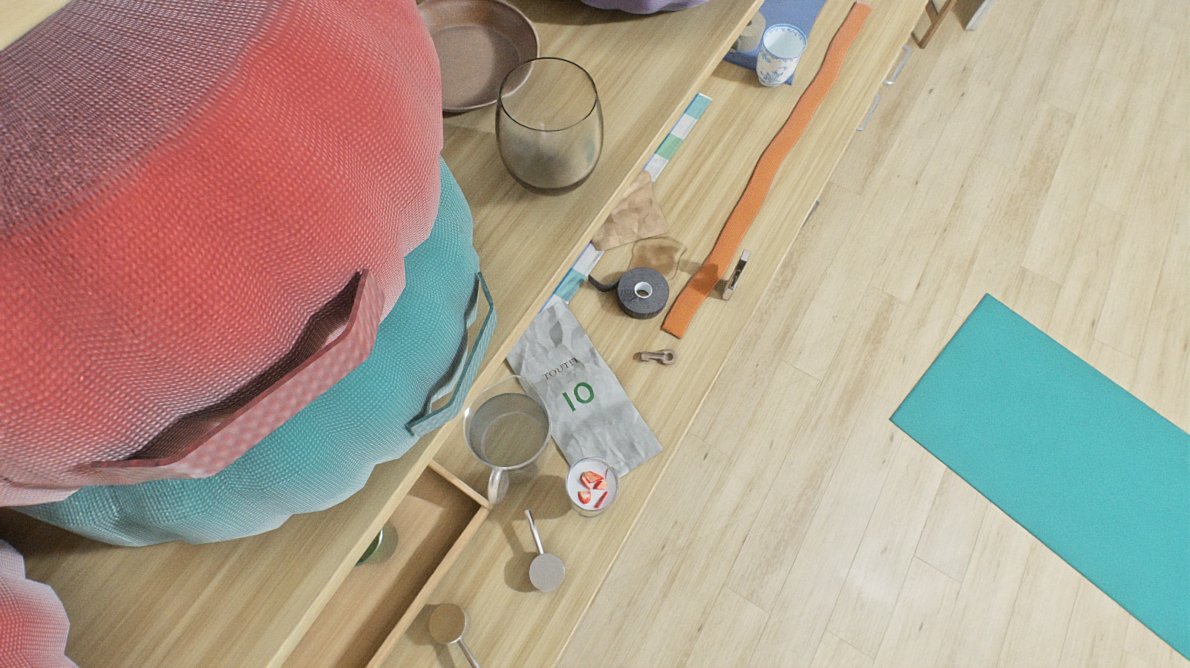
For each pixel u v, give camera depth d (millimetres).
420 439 445
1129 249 2131
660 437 914
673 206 1083
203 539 337
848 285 2047
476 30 607
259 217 198
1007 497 1770
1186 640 1629
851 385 1904
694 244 1052
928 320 2001
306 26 210
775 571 1679
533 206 529
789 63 1125
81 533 323
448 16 605
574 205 531
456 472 886
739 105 1182
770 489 1769
